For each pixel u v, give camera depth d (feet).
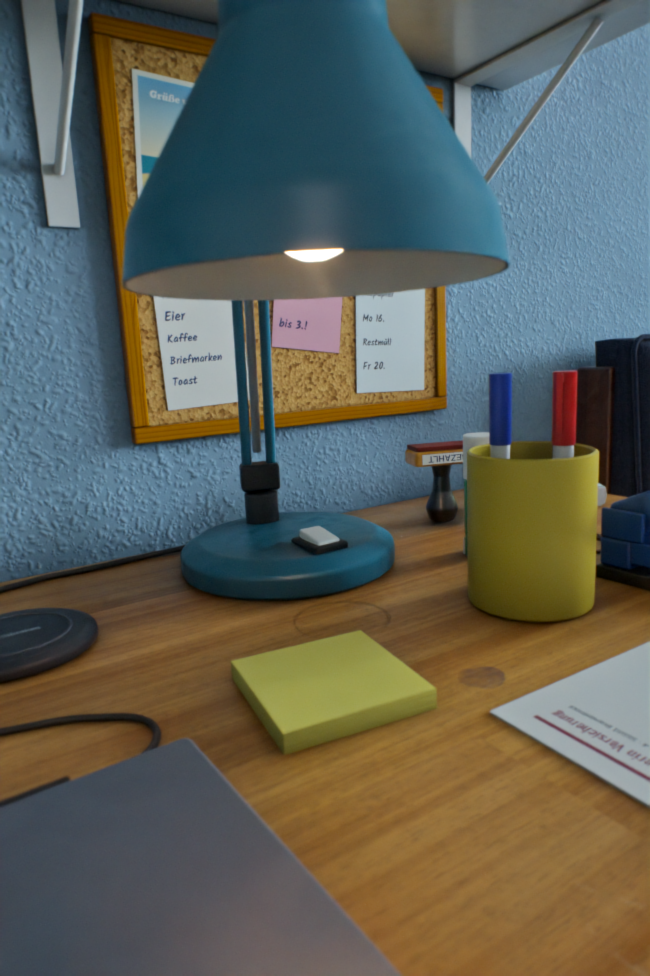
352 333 2.193
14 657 1.177
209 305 1.913
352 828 0.763
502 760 0.874
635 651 1.150
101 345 1.796
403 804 0.799
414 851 0.723
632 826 0.744
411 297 2.297
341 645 1.163
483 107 2.391
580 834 0.736
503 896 0.659
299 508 2.207
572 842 0.725
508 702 1.014
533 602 1.279
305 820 0.780
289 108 0.556
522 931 0.619
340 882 0.686
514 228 2.555
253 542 1.619
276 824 0.776
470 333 2.508
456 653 1.183
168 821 0.666
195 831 0.650
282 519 1.827
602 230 2.832
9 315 1.667
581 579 1.287
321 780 0.851
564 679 1.067
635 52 2.789
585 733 0.918
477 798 0.803
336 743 0.930
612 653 1.154
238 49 0.601
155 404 1.871
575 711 0.973
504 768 0.857
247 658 1.131
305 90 0.562
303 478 2.199
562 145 2.633
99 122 1.702
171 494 1.961
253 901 0.563
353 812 0.789
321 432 2.212
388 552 1.612
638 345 2.578
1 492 1.713
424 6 1.793
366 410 2.250
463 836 0.742
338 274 0.919
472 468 1.328
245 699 1.061
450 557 1.721
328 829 0.763
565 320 2.785
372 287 0.913
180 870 0.601
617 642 1.195
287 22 0.593
